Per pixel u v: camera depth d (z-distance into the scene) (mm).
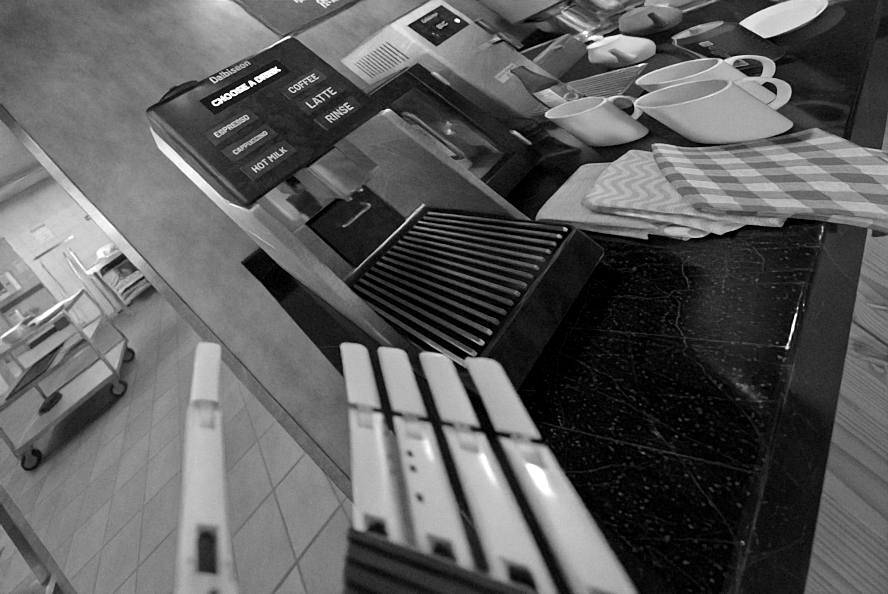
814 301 231
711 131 384
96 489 1420
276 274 757
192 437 123
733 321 242
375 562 85
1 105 871
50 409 2106
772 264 259
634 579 172
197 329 717
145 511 1180
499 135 562
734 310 247
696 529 175
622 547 183
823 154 307
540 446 115
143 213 809
